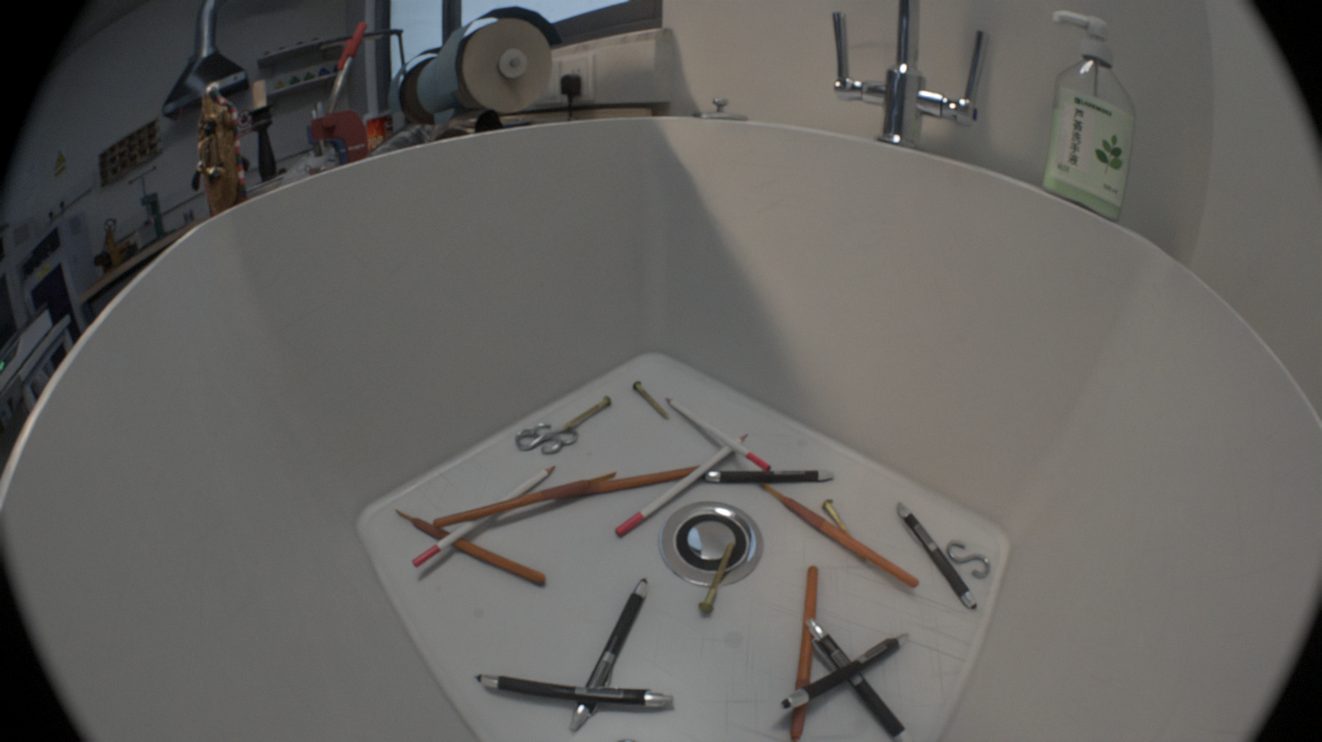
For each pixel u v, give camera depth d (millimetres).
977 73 265
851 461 445
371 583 269
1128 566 119
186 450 85
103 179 718
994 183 265
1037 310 275
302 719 65
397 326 346
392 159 287
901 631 280
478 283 394
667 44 541
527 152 379
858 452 449
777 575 336
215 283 186
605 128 432
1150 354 178
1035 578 231
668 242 531
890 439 417
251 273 227
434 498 390
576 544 360
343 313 302
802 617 302
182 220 1434
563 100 687
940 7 295
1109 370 234
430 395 393
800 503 400
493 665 260
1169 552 89
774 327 472
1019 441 317
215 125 263
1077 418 267
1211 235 157
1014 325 294
